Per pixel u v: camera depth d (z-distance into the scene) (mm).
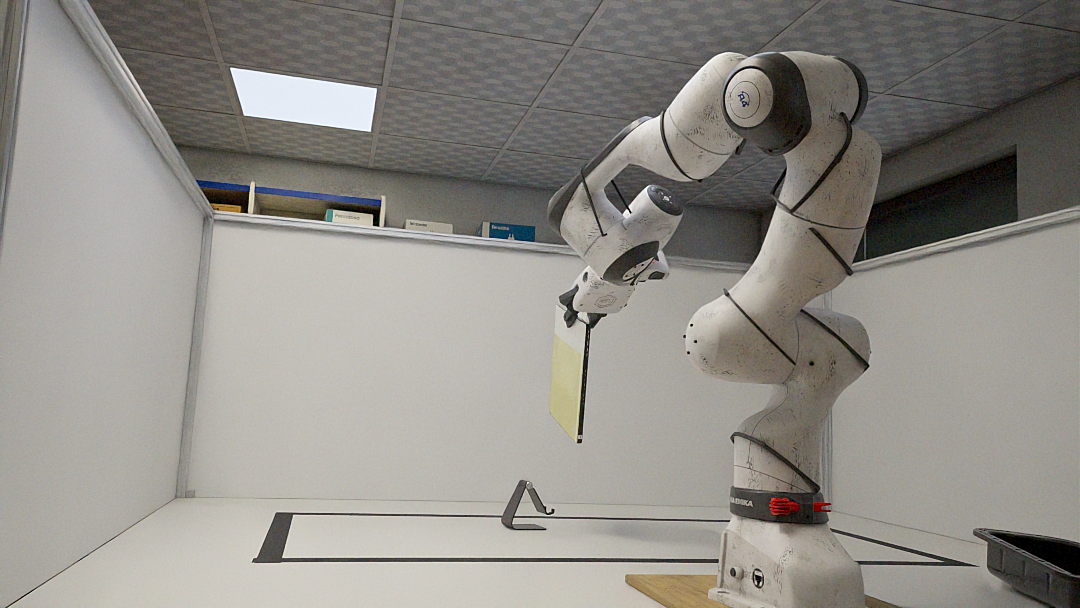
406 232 2155
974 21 2554
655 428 2285
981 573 1460
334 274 2115
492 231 4305
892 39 2690
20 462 938
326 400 2077
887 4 2465
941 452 1972
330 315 2101
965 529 1884
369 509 1892
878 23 2587
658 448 2281
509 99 3348
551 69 3037
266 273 2074
